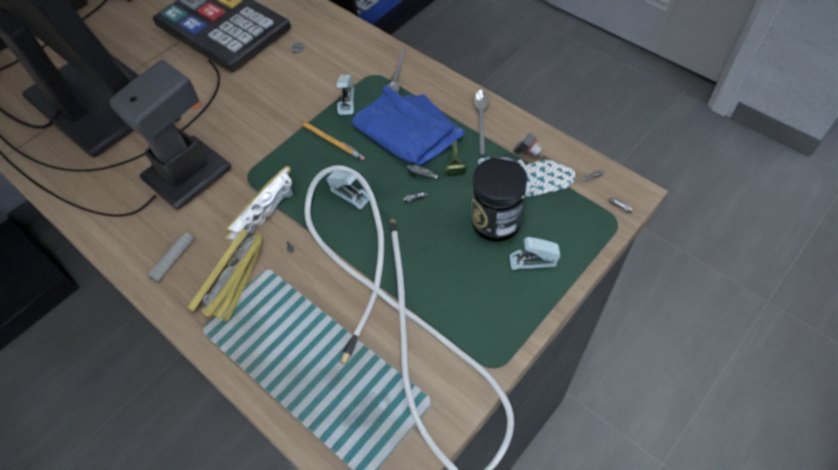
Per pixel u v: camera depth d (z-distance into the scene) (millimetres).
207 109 1063
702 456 1603
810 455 1592
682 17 2199
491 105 1037
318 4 1199
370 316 841
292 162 987
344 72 1095
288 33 1158
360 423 760
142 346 1840
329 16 1178
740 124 2188
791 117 2049
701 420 1651
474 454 946
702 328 1789
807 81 1932
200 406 1735
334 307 851
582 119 2234
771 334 1770
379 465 733
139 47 1156
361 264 881
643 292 1858
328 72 1097
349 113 1031
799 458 1589
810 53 1868
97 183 987
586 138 2186
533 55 2422
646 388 1704
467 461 929
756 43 1950
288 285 867
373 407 770
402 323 821
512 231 869
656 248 1937
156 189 954
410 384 783
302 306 849
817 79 1906
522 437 1384
